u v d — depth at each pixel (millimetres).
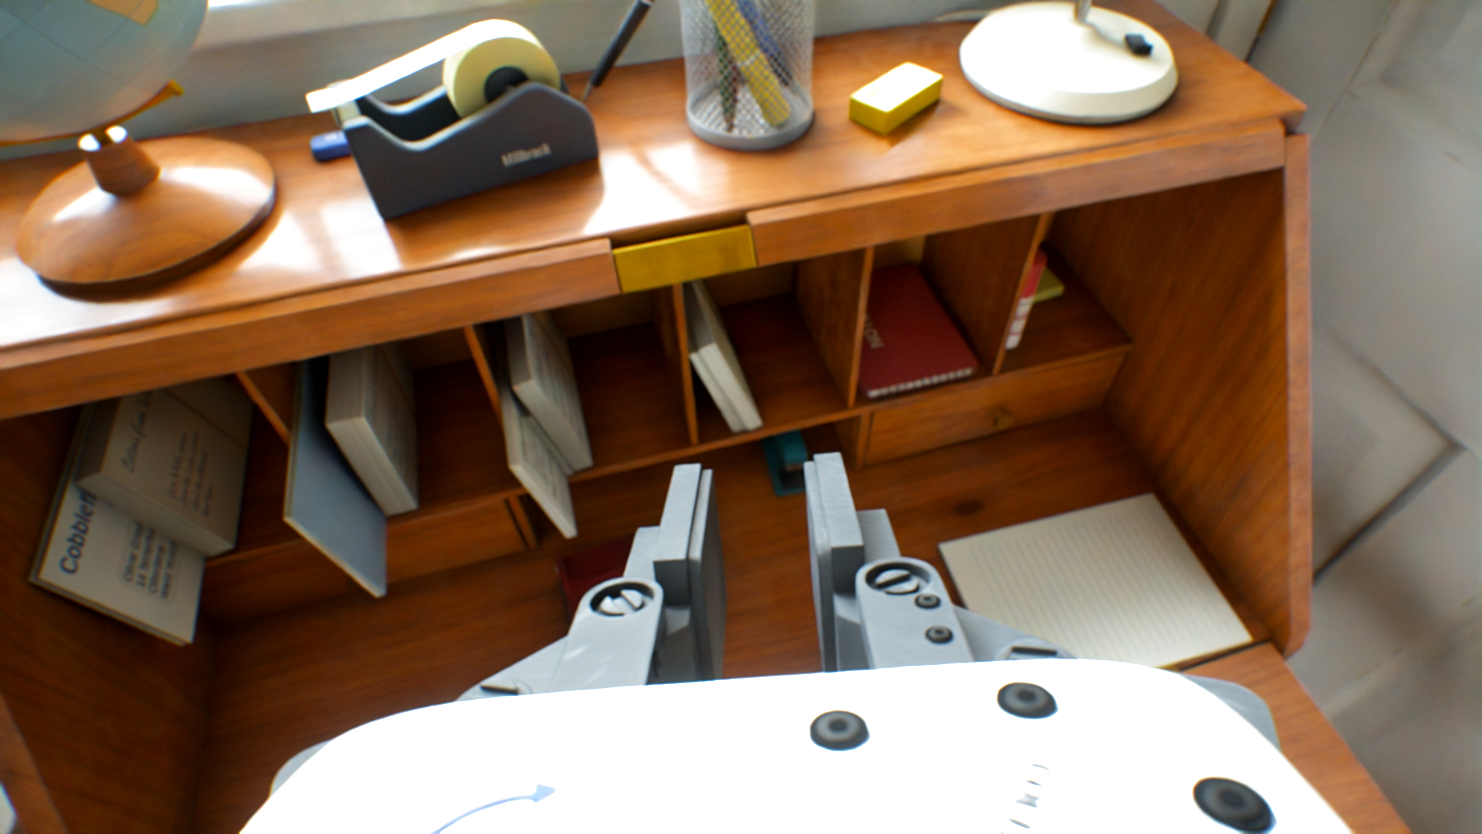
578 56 589
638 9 493
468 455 654
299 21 494
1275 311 571
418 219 460
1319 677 877
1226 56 581
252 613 652
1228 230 595
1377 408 742
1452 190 626
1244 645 642
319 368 590
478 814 69
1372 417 747
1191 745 71
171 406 589
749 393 679
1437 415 682
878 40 597
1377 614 787
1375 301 709
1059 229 802
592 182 481
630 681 98
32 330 403
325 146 494
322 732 601
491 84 451
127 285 421
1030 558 688
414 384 704
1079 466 756
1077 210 767
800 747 73
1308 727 600
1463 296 638
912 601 110
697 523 135
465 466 647
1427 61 625
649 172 488
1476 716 719
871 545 136
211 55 519
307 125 526
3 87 324
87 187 440
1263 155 530
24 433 487
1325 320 762
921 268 800
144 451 548
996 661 105
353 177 487
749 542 705
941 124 521
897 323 734
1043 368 718
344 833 69
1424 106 641
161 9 351
